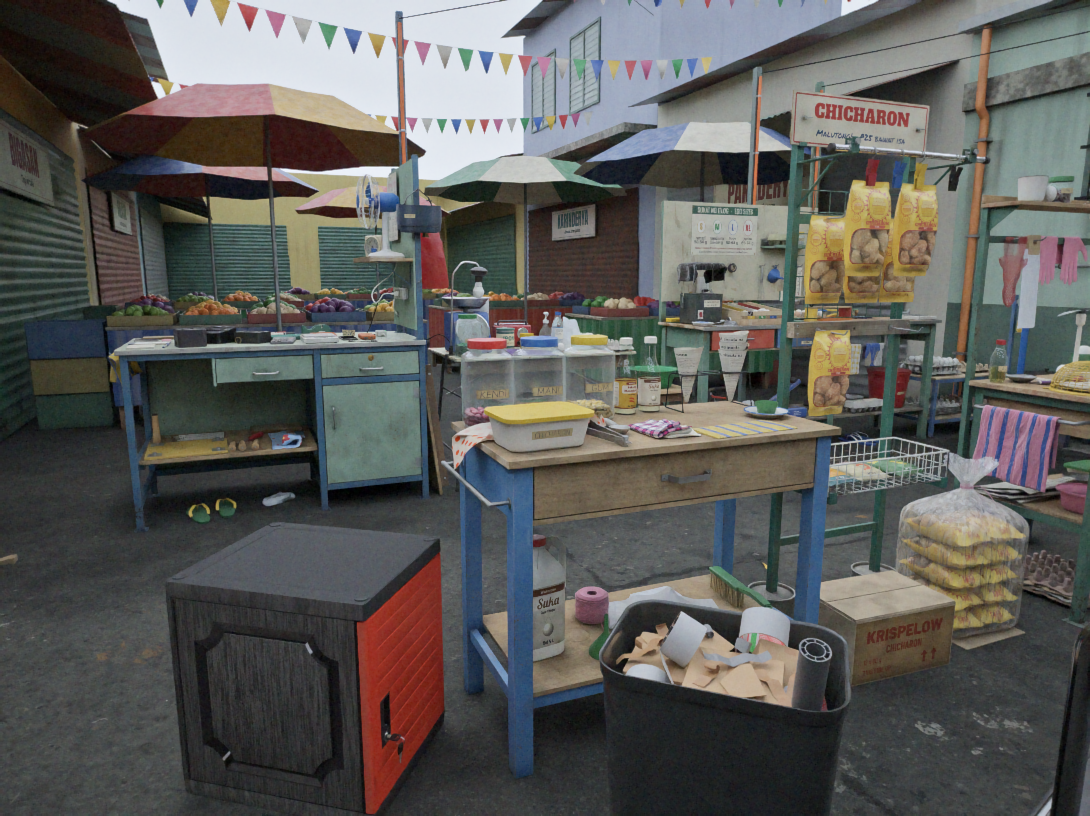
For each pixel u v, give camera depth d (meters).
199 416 3.795
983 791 1.607
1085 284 4.931
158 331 5.275
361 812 1.489
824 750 1.071
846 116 2.047
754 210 4.734
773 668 1.210
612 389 1.906
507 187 9.054
